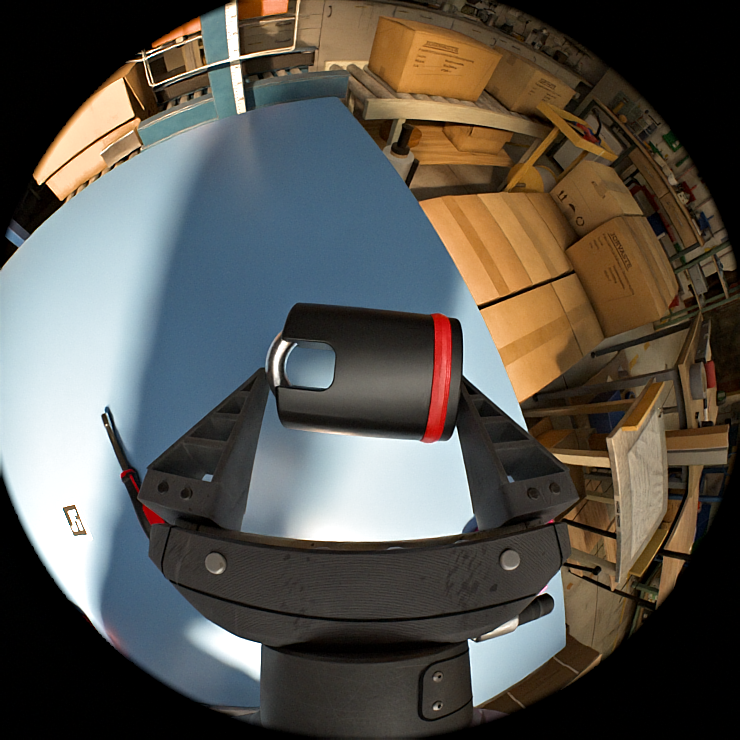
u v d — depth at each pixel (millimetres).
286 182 329
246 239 302
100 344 243
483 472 91
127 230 276
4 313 190
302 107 376
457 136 1072
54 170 268
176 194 299
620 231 597
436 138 1126
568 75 1394
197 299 278
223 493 74
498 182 1493
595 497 743
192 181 307
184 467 86
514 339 738
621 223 613
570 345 780
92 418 224
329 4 711
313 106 380
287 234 312
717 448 265
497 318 741
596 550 1095
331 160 350
